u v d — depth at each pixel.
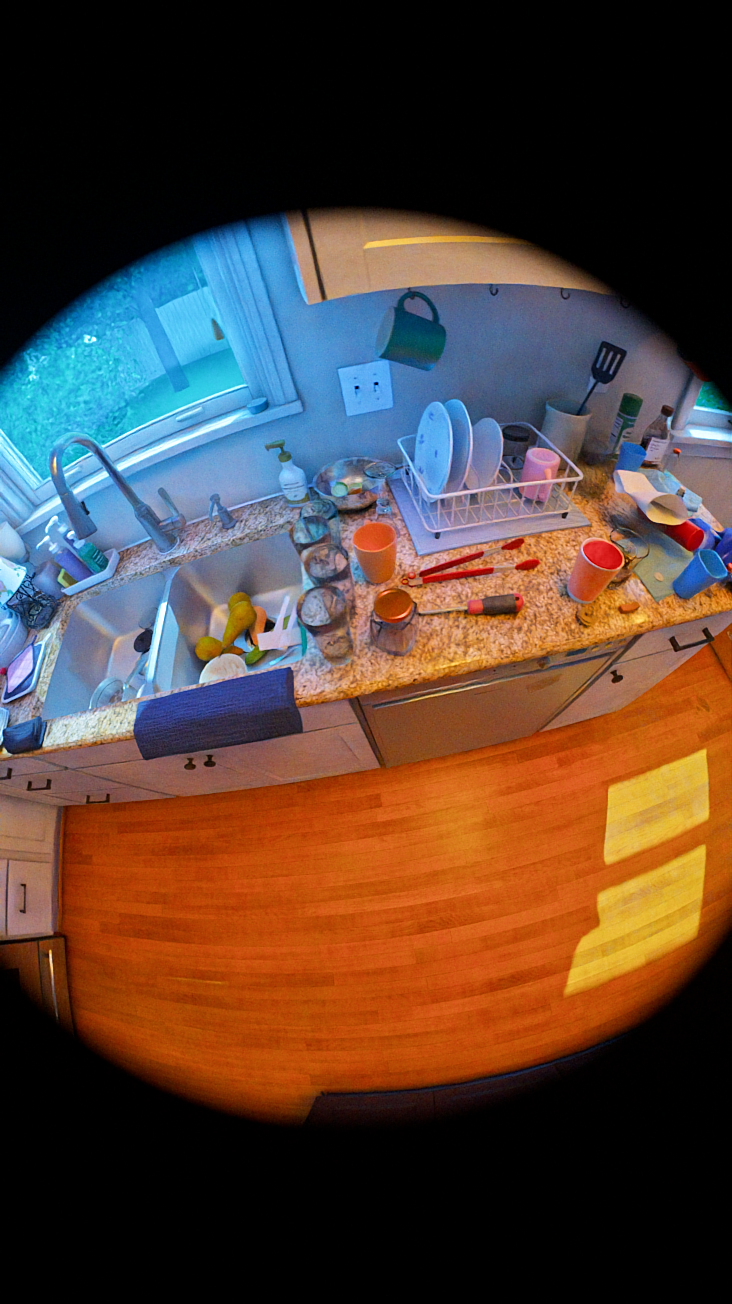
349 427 0.730
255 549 0.865
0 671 0.739
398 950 1.040
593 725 1.282
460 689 0.668
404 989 0.966
